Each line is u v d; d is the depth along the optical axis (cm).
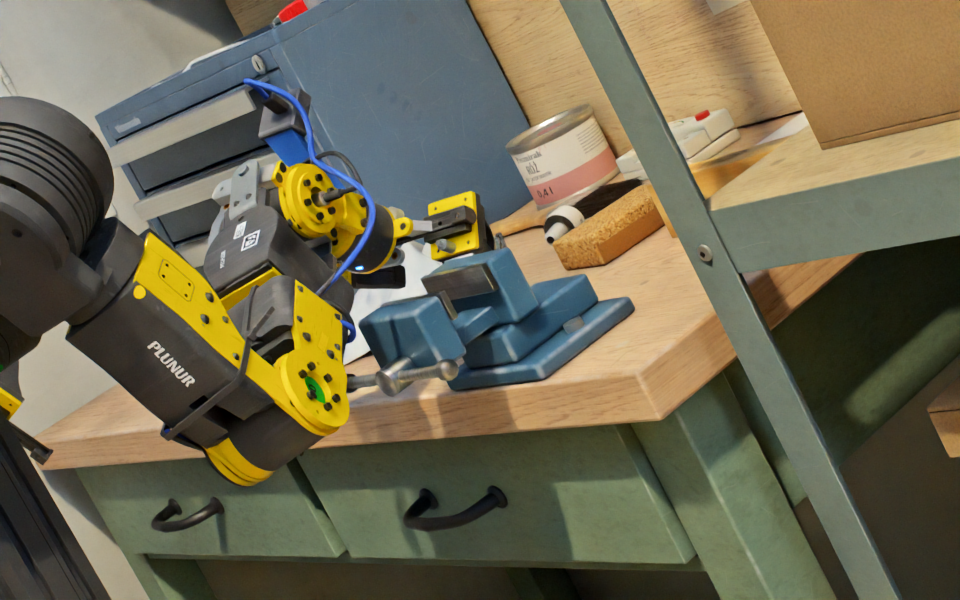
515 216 184.0
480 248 135.4
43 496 116.8
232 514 181.7
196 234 214.2
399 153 187.5
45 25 222.4
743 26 170.1
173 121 197.8
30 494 116.8
